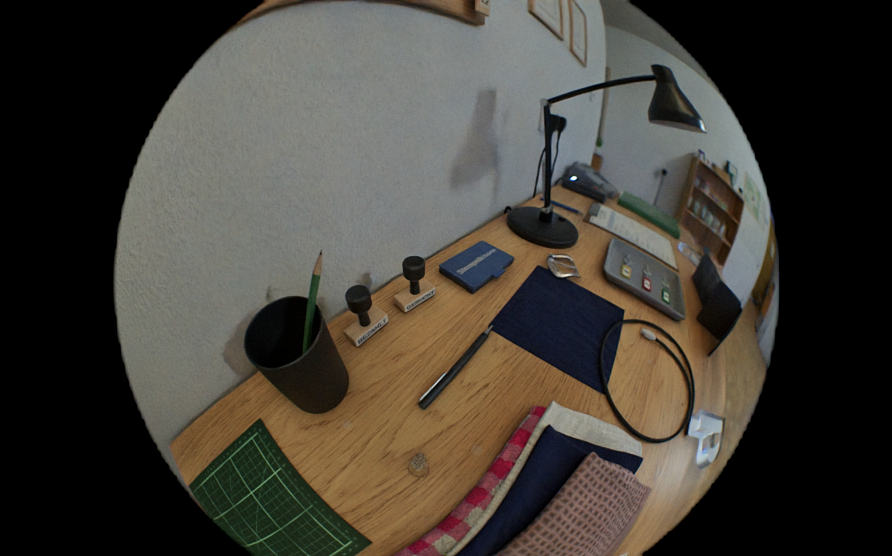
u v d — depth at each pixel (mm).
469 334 305
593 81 758
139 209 54
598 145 1977
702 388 206
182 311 141
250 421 183
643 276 415
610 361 270
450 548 108
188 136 82
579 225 564
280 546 71
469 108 337
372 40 165
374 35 162
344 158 236
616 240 484
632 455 148
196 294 154
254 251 201
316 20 102
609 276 388
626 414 212
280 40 94
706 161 1165
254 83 110
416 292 327
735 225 1035
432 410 229
